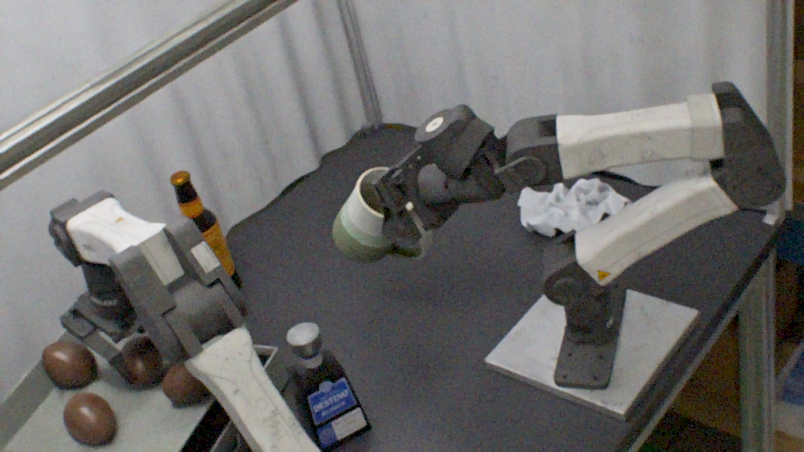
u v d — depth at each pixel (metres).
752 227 1.492
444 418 1.311
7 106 1.403
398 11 1.779
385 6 1.801
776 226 1.474
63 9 1.430
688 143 1.132
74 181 1.512
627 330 1.347
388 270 1.592
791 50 1.353
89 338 1.311
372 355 1.438
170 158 1.640
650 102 1.537
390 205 1.266
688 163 1.579
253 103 1.749
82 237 1.145
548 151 1.151
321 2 1.823
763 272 1.506
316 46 1.829
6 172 0.518
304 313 1.549
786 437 2.011
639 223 1.209
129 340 1.380
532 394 1.312
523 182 1.166
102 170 1.549
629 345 1.324
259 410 1.015
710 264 1.445
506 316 1.446
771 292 1.559
